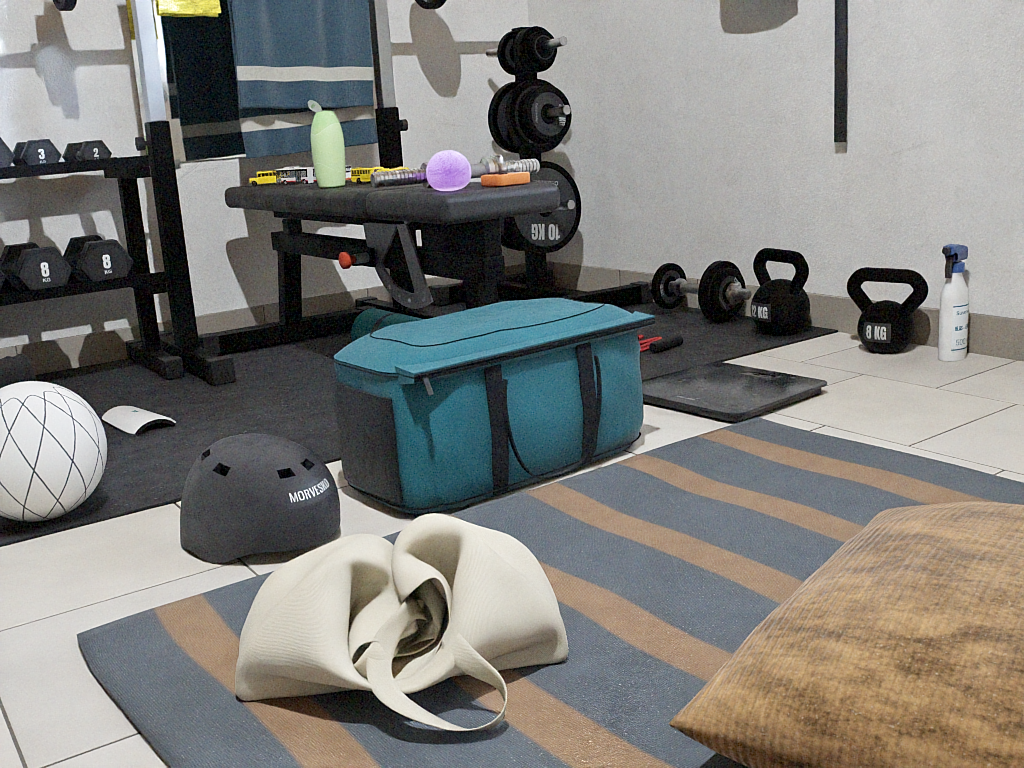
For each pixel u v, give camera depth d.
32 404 1.503
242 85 2.552
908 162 2.316
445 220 1.815
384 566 1.045
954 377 2.081
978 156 2.173
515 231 3.016
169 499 1.649
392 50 3.098
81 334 2.717
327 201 2.183
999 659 0.737
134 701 1.034
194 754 0.937
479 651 0.997
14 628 1.239
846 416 1.871
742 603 1.174
